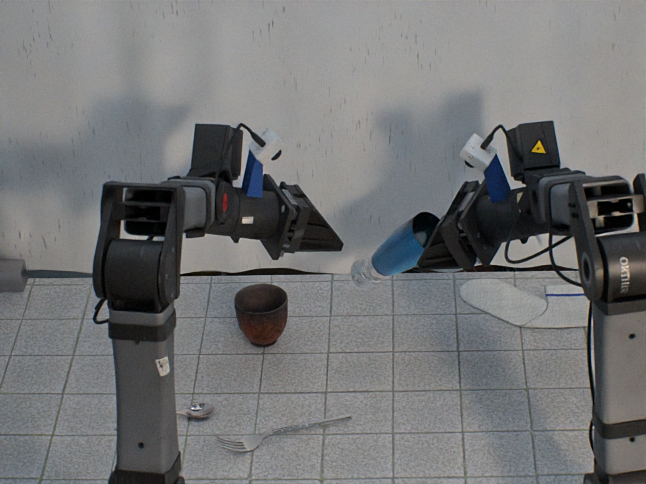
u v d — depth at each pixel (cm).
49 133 239.4
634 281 168.8
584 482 181.4
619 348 172.5
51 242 249.7
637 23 227.7
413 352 231.1
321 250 212.7
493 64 231.6
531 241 245.8
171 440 179.3
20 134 240.1
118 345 175.3
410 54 230.8
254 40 230.8
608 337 171.7
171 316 175.8
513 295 241.4
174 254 174.2
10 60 233.8
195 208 185.1
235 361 230.9
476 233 205.4
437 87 232.3
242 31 230.0
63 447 216.0
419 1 226.3
